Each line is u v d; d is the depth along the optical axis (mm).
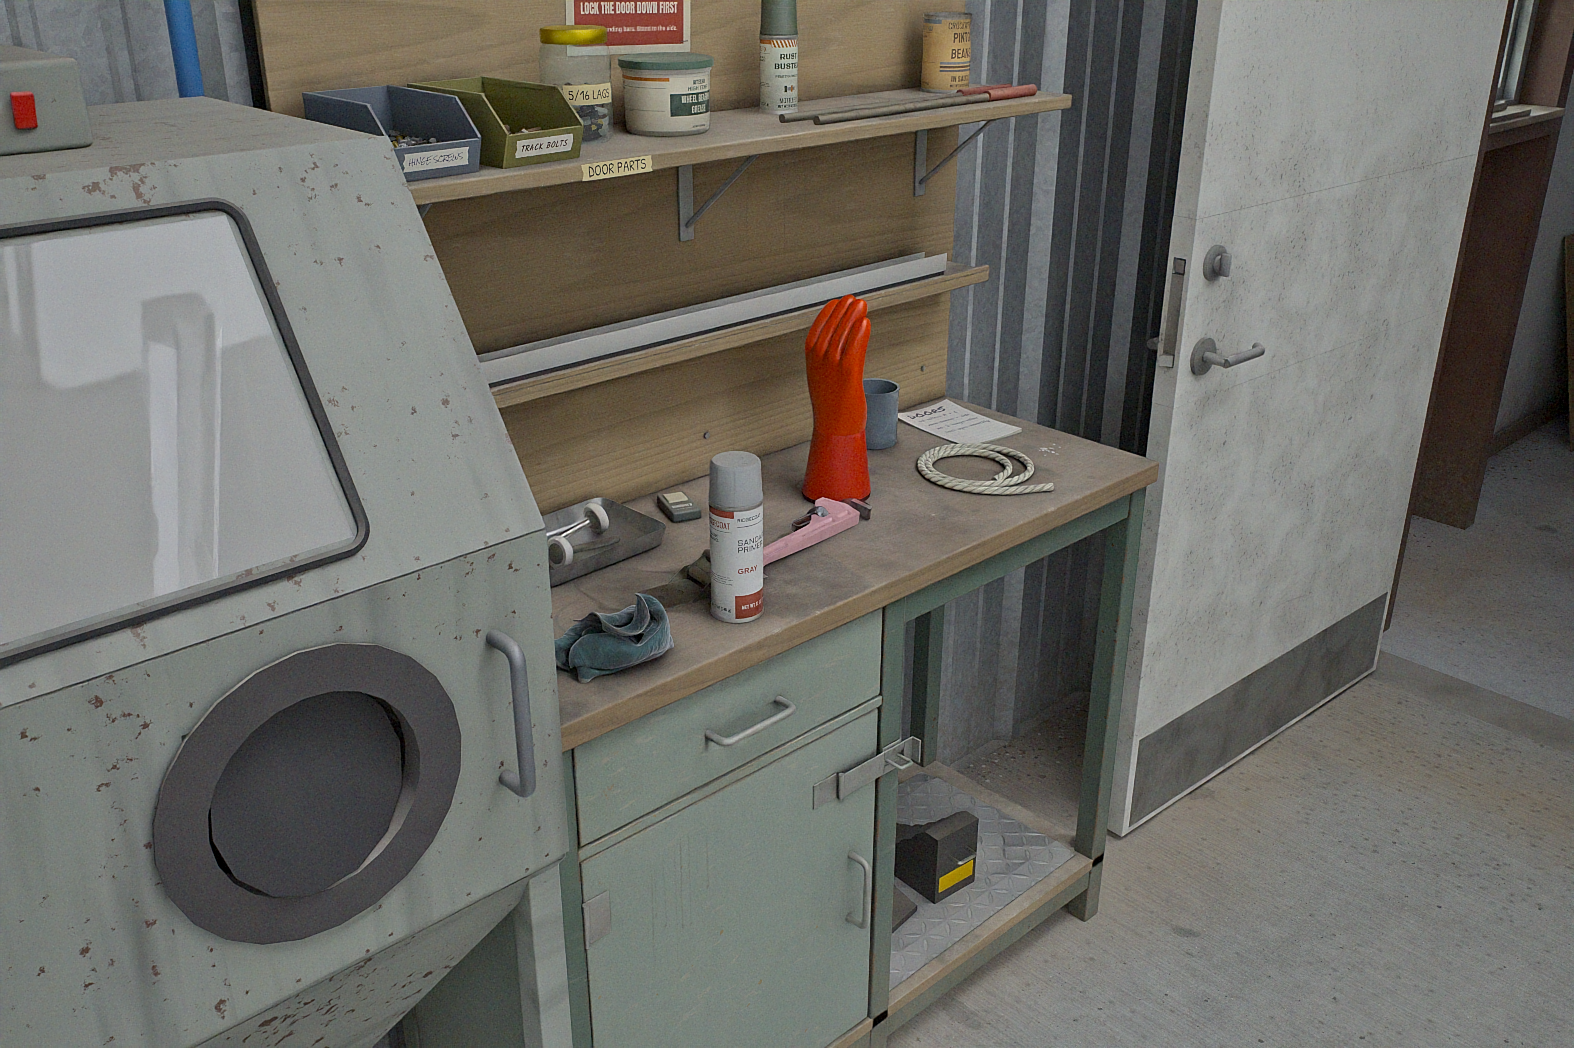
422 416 1145
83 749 963
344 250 1144
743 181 2019
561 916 1353
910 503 2044
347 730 1129
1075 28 2504
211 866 1050
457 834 1217
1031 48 2483
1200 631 2698
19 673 928
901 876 2407
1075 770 2983
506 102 1647
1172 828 2796
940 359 2452
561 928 1358
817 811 1877
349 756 1132
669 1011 1786
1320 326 2642
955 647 2873
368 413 1119
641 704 1562
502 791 1238
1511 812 2848
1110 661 2322
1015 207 2586
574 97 1641
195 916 1053
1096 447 2256
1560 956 2458
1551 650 3467
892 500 2054
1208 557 2629
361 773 1142
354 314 1135
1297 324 2581
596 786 1571
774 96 1909
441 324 1178
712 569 1694
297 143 1169
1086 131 2658
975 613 2895
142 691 980
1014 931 2362
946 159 2216
